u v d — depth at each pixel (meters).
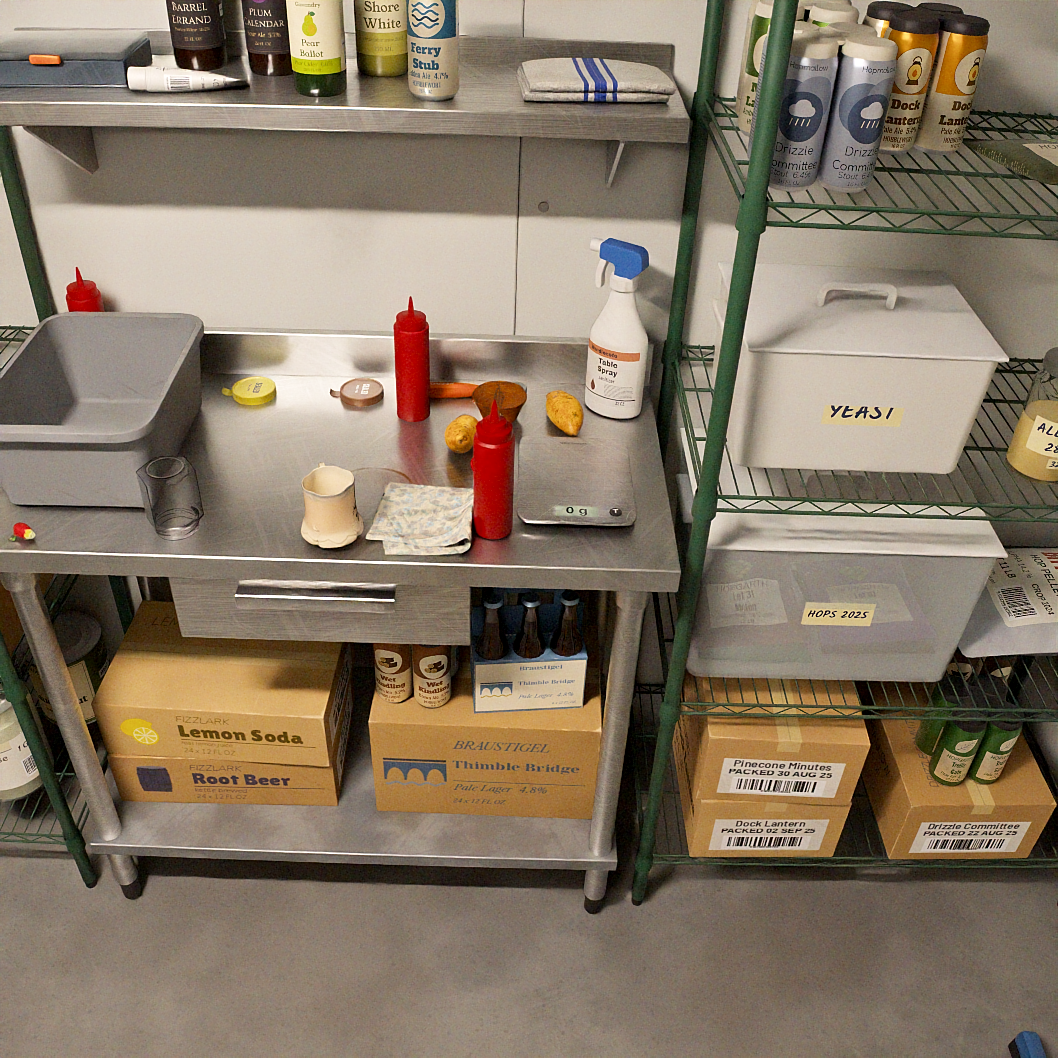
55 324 1.624
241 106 1.300
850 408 1.398
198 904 1.972
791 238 1.672
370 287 1.730
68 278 1.721
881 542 1.545
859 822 2.176
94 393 1.692
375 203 1.642
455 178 1.617
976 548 1.541
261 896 1.992
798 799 1.805
